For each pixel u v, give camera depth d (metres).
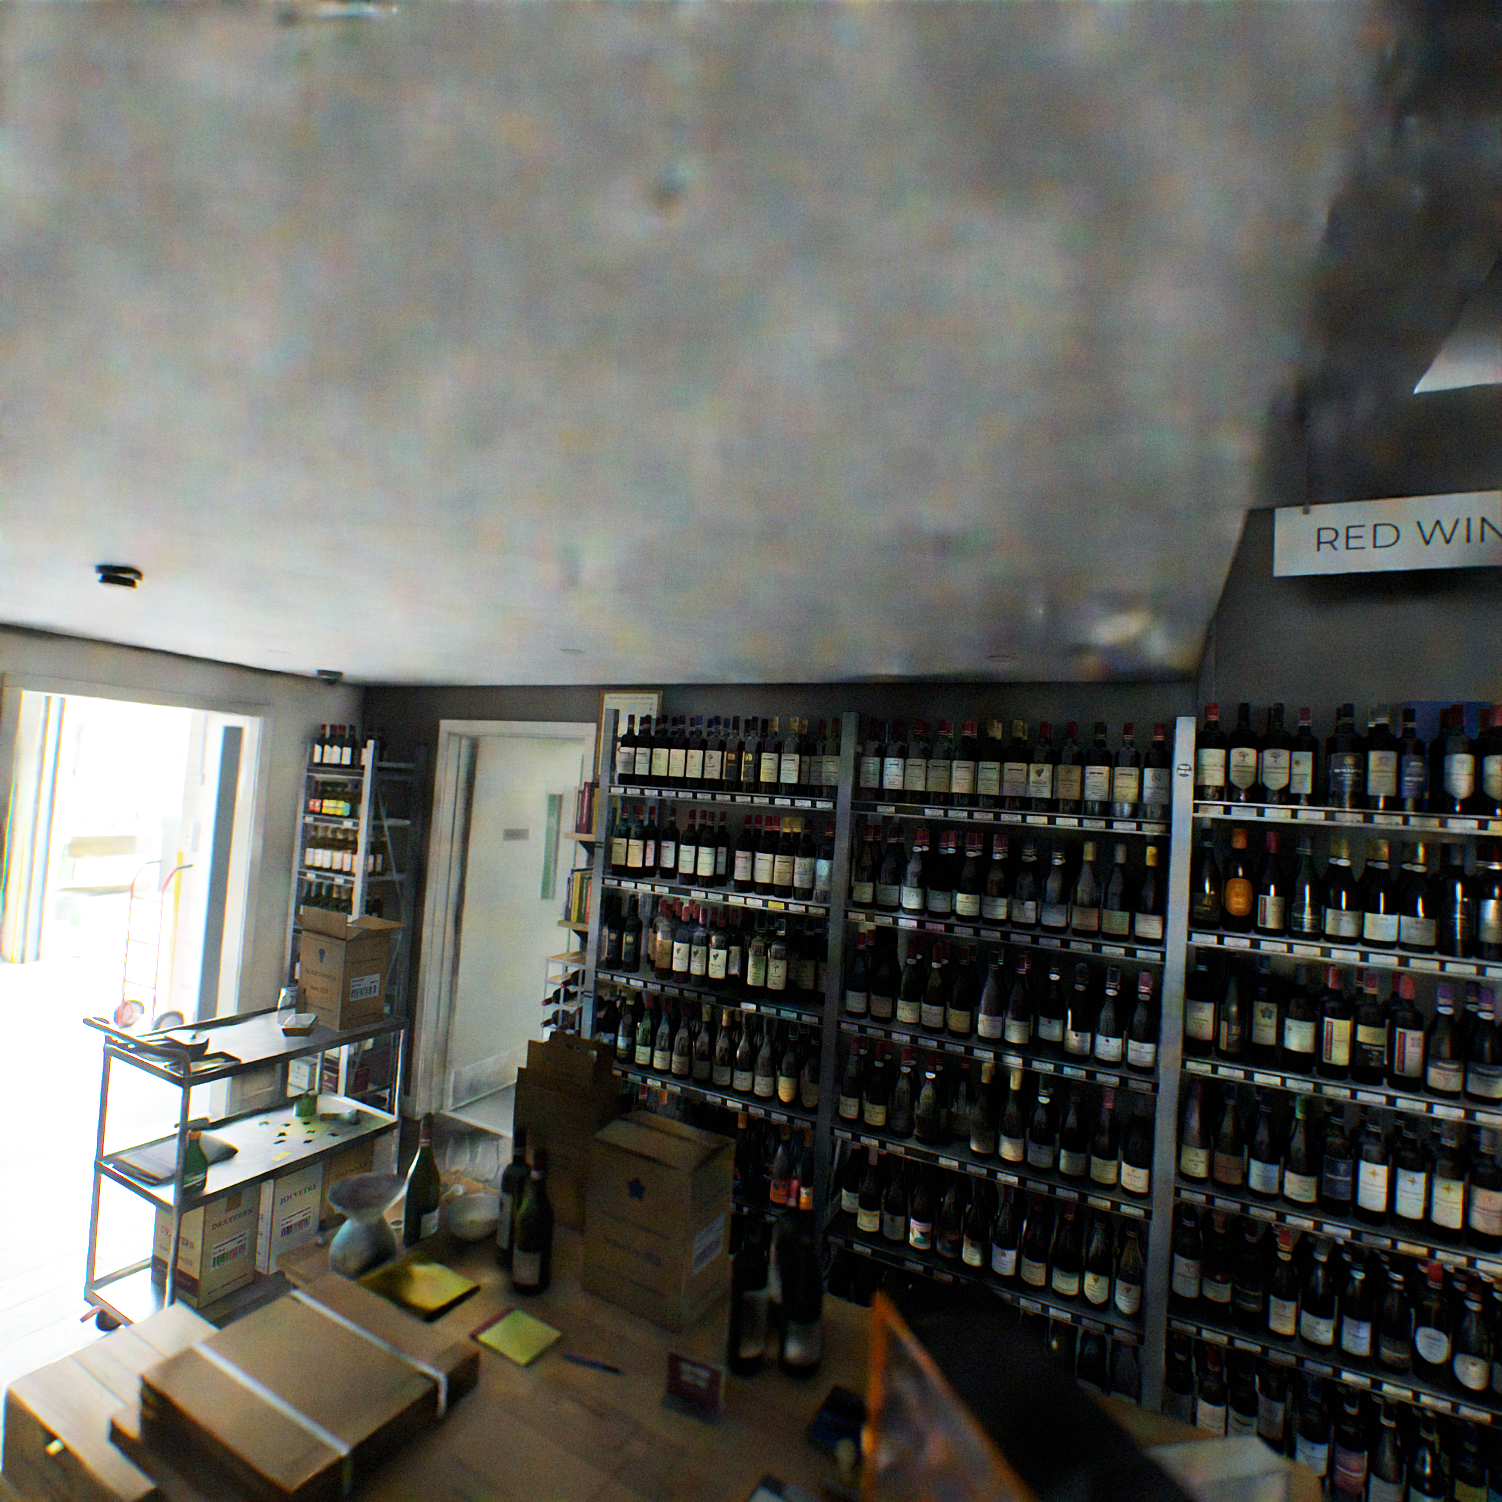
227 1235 2.447
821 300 0.759
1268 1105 2.187
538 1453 1.255
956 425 0.991
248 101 0.562
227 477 1.335
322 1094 3.104
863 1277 2.662
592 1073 1.933
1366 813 2.093
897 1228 2.617
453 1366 1.358
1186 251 0.655
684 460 1.154
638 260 0.717
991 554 1.485
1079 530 1.327
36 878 6.582
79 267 0.769
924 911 2.683
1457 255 1.394
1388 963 2.051
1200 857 2.319
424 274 0.755
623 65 0.518
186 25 0.499
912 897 2.674
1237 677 2.606
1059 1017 2.537
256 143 0.601
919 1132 2.604
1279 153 0.549
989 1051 2.493
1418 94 1.090
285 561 1.874
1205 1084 2.560
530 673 3.591
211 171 0.633
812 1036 2.833
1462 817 1.998
